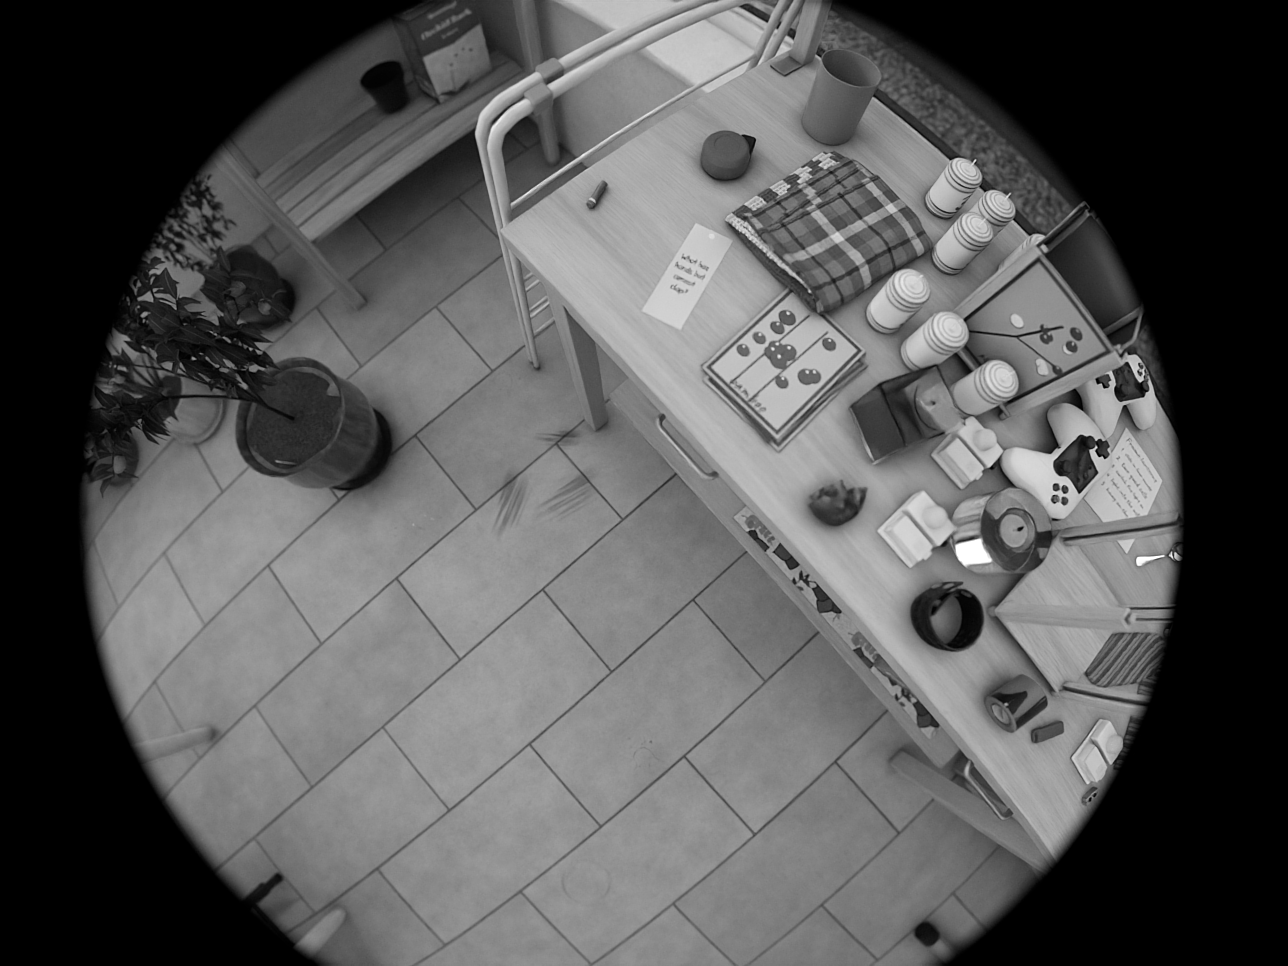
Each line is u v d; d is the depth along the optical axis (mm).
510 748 1276
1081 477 516
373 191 1208
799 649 1309
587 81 1179
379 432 1306
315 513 1368
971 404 537
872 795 1251
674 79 954
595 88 1178
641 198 615
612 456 1387
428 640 1317
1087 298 487
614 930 1204
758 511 571
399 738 1279
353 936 1192
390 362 1432
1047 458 520
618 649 1312
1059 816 500
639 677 1301
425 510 1368
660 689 1297
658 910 1212
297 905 1203
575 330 834
